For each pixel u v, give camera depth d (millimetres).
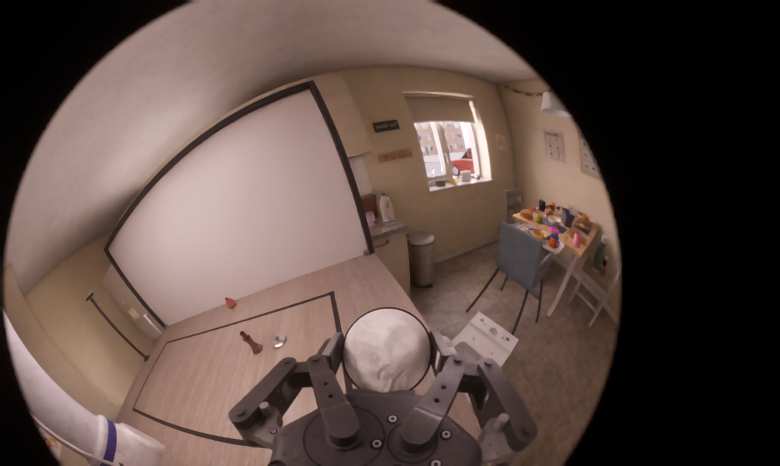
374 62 643
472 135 1054
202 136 538
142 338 1659
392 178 1381
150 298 1099
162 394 604
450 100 818
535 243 435
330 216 832
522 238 527
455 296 1425
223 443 365
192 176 663
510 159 955
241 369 609
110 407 543
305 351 581
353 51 499
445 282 1620
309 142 626
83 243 908
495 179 1188
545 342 544
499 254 782
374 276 764
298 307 797
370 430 51
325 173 712
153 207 716
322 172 709
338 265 962
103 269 1256
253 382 542
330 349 118
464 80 528
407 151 1201
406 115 996
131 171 827
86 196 508
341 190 758
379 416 56
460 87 618
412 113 1025
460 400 262
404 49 391
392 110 986
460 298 1377
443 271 1754
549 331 557
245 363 629
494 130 809
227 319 955
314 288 871
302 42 371
